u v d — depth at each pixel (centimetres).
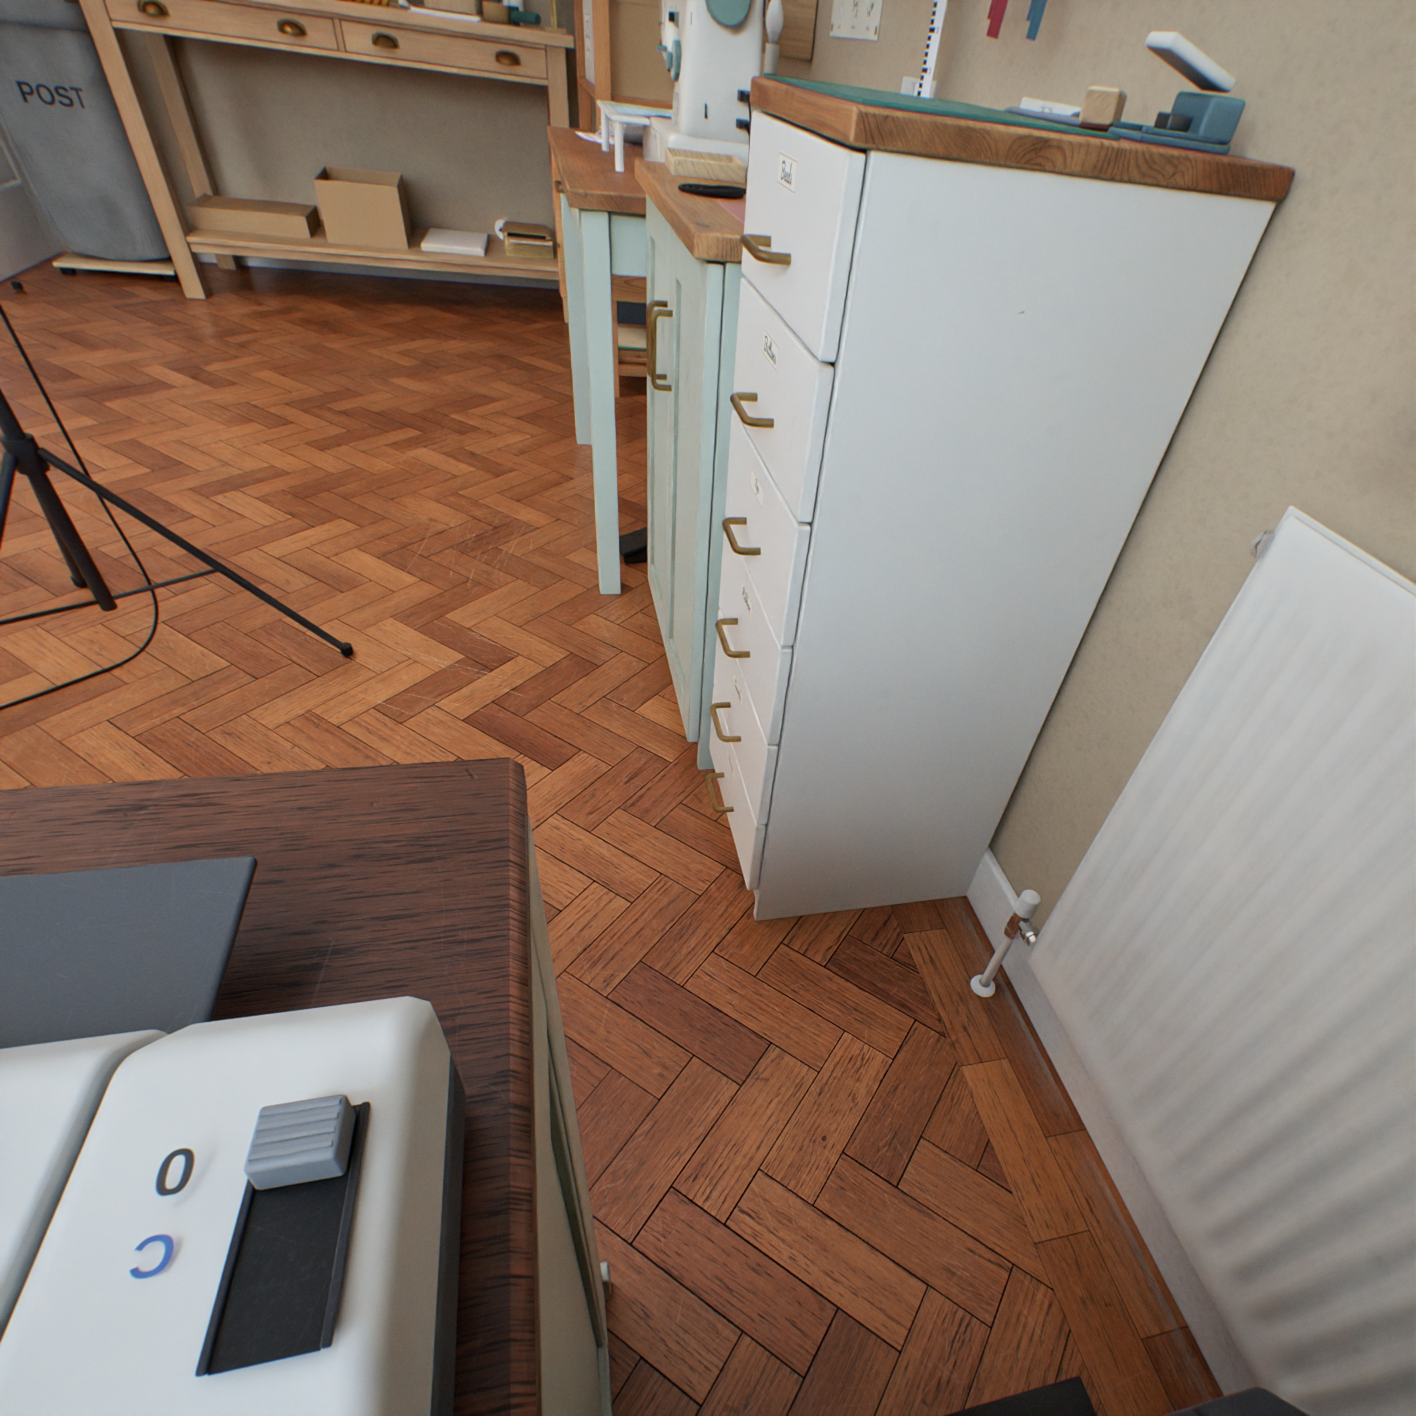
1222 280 68.2
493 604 175.5
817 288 64.5
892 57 131.4
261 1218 12.6
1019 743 105.1
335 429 233.9
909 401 69.4
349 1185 13.0
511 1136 20.8
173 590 165.5
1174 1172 79.3
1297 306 65.4
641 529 198.8
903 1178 95.0
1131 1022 83.9
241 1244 12.3
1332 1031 60.7
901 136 55.6
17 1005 18.7
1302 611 60.1
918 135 55.8
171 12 256.0
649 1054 102.8
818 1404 78.2
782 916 121.0
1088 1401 51.8
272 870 26.0
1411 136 55.9
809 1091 101.6
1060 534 83.0
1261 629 63.8
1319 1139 62.6
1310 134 63.1
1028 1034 111.3
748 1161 94.4
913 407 69.8
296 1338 11.4
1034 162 58.5
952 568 82.9
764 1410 77.3
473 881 26.6
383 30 269.4
